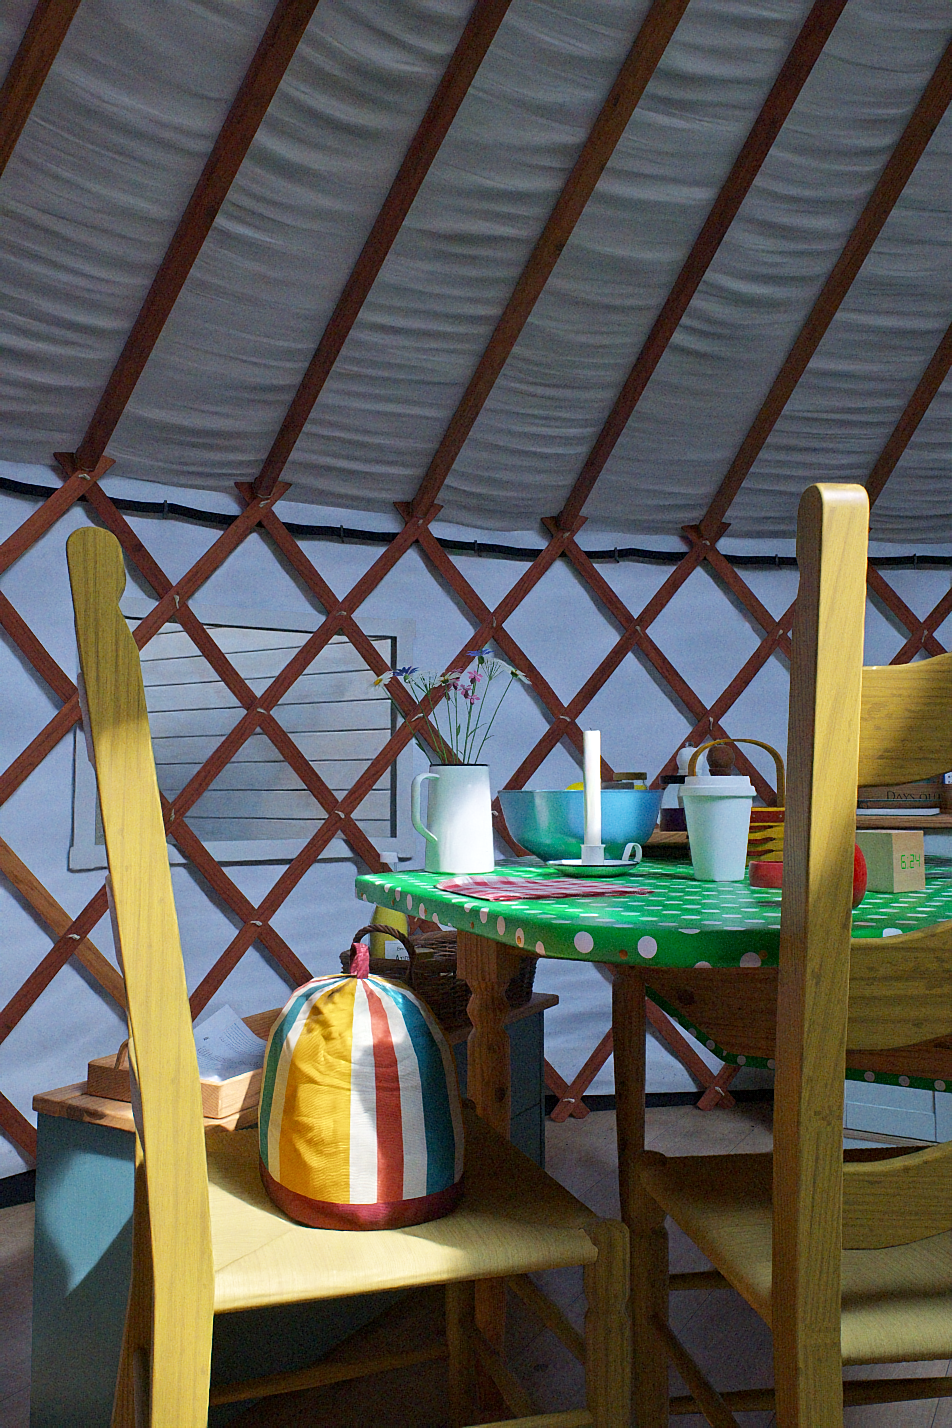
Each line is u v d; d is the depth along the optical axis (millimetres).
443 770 1441
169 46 1641
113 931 1032
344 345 2280
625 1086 1956
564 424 2598
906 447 2777
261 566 2630
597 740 1407
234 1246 964
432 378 2409
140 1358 1200
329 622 2648
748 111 1964
